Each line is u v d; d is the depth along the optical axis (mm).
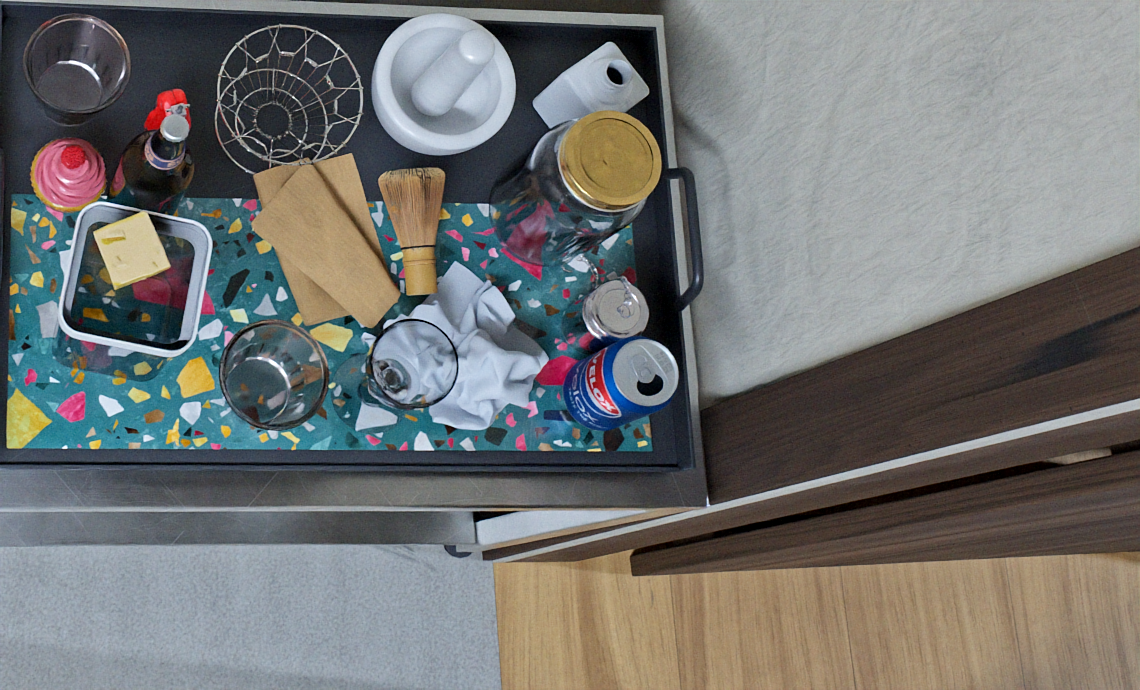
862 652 2334
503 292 1622
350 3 1706
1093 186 1137
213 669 2210
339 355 1582
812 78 1503
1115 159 1117
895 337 1363
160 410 1544
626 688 2276
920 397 1301
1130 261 1078
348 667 2234
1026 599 2388
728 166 1656
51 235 1578
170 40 1649
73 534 2114
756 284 1594
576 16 1736
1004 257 1229
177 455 1539
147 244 1386
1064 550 2280
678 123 1769
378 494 1572
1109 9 1126
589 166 1464
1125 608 2404
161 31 1650
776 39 1569
